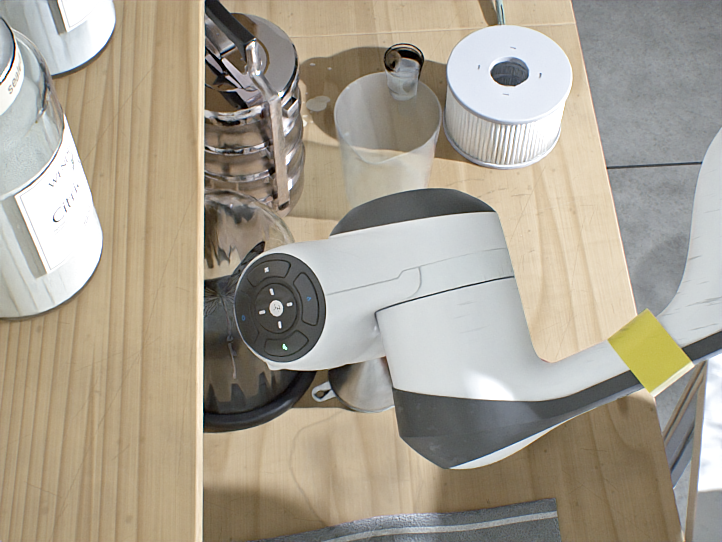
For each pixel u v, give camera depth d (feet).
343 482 4.141
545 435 4.234
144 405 2.197
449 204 2.520
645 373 2.436
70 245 2.188
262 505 4.098
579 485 4.137
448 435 2.459
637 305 7.849
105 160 2.487
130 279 2.337
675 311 2.442
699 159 8.468
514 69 4.855
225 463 4.177
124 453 2.148
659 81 8.838
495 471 4.164
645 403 4.300
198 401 2.206
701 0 9.261
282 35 4.214
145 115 2.548
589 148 4.893
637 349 2.440
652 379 2.436
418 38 5.201
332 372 4.316
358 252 2.490
